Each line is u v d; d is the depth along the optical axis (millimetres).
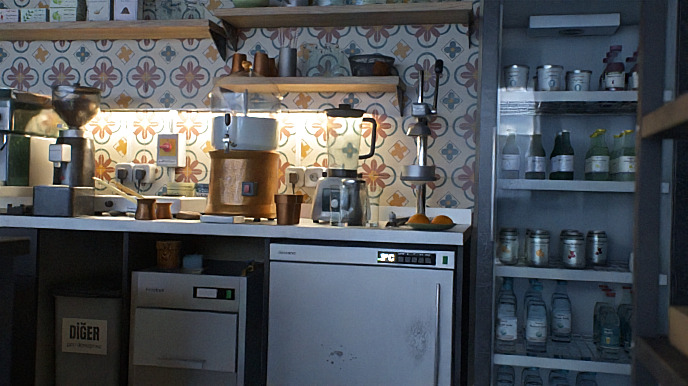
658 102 1163
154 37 3116
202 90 3103
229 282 2449
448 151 2880
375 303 2298
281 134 3027
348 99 2968
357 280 2311
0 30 3080
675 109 945
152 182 3138
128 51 3177
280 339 2363
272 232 2354
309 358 2342
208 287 2462
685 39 2101
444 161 2883
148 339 2490
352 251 2317
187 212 2627
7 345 1253
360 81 2736
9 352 1259
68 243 2739
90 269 2890
